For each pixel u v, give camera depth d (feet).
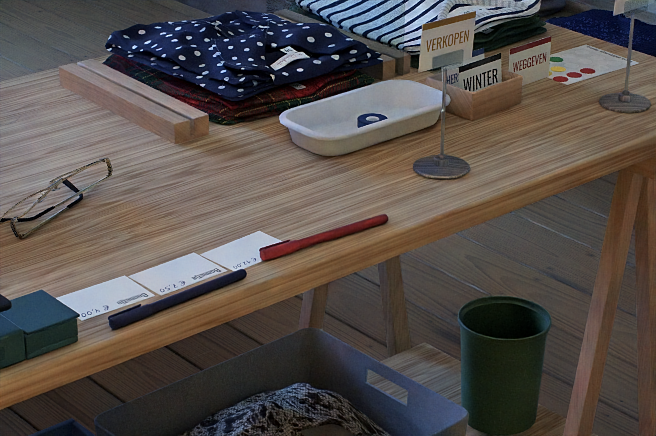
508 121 5.939
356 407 7.091
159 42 6.245
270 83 5.947
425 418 6.757
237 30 6.409
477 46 6.609
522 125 5.903
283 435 6.420
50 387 4.322
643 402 6.761
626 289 10.149
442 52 5.329
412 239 5.114
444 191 5.349
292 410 6.508
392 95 6.046
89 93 6.093
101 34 14.759
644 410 6.778
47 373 4.299
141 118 5.844
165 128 5.733
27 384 4.266
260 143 5.725
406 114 5.724
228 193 5.322
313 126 5.822
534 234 10.883
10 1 15.656
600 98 6.130
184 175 5.457
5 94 6.164
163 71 6.095
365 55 6.169
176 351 9.388
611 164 5.700
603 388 9.037
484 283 10.212
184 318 4.567
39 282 4.723
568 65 6.509
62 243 4.965
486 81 6.065
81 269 4.802
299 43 6.161
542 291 10.116
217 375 6.892
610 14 12.735
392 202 5.264
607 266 6.227
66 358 4.327
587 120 5.954
